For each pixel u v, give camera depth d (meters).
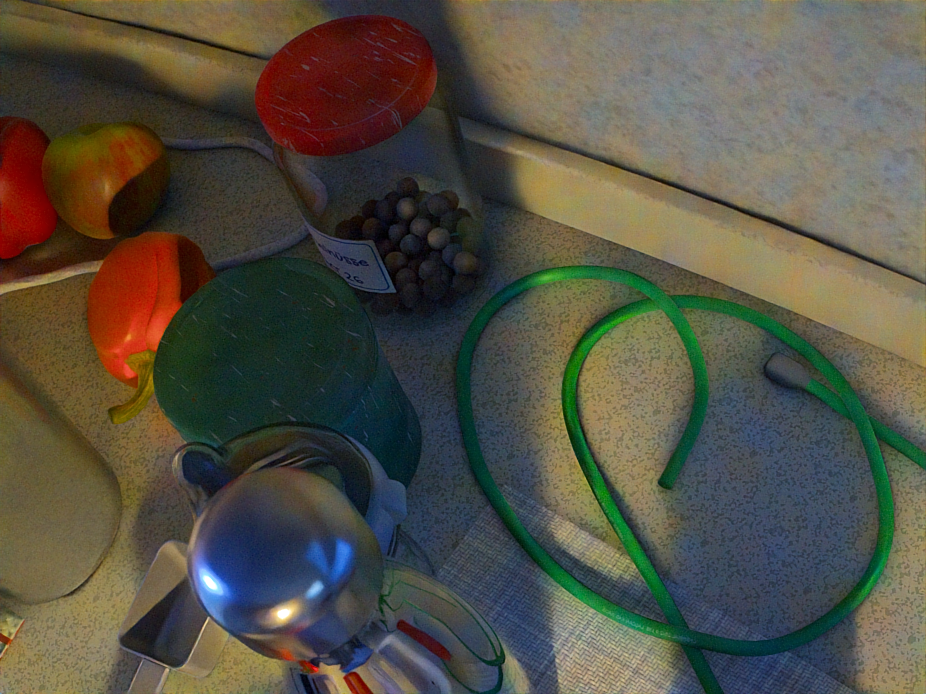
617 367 0.524
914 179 0.424
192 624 0.489
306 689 0.271
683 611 0.484
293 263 0.428
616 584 0.489
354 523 0.226
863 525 0.497
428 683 0.286
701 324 0.531
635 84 0.446
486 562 0.493
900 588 0.488
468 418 0.510
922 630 0.482
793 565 0.492
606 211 0.521
